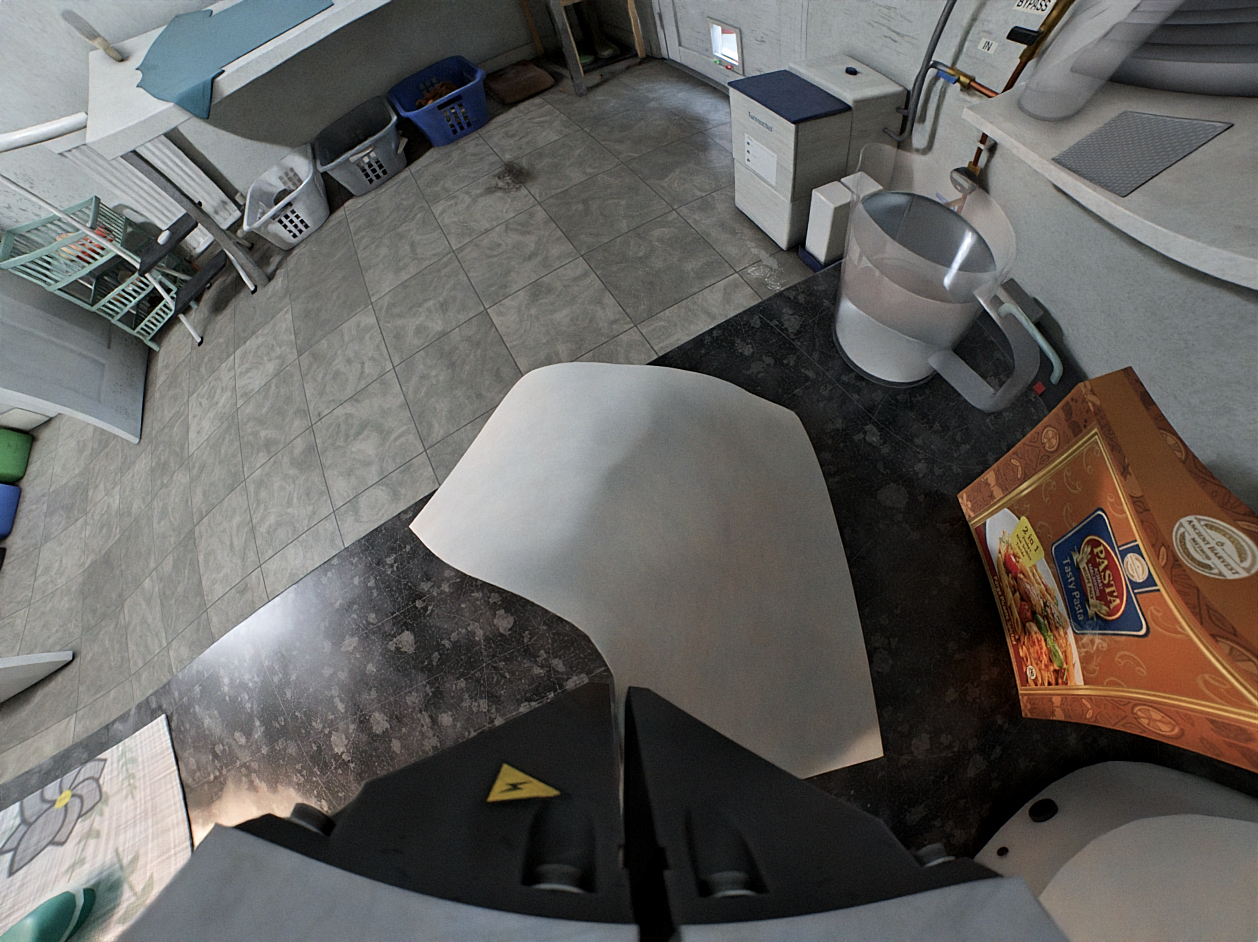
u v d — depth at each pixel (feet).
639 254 4.827
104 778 0.919
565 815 0.189
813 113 3.128
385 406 4.770
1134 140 1.696
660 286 4.658
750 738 0.697
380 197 6.021
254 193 5.878
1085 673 0.495
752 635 0.742
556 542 0.438
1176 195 1.571
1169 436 0.392
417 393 4.744
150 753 0.919
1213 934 0.417
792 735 0.737
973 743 0.689
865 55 3.199
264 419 5.080
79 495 5.746
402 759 0.842
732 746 0.262
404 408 4.717
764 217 4.480
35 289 4.968
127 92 3.714
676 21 5.222
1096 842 0.453
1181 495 0.372
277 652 0.950
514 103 6.284
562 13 4.601
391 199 5.939
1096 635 0.470
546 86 6.176
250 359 5.489
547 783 0.203
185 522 4.913
